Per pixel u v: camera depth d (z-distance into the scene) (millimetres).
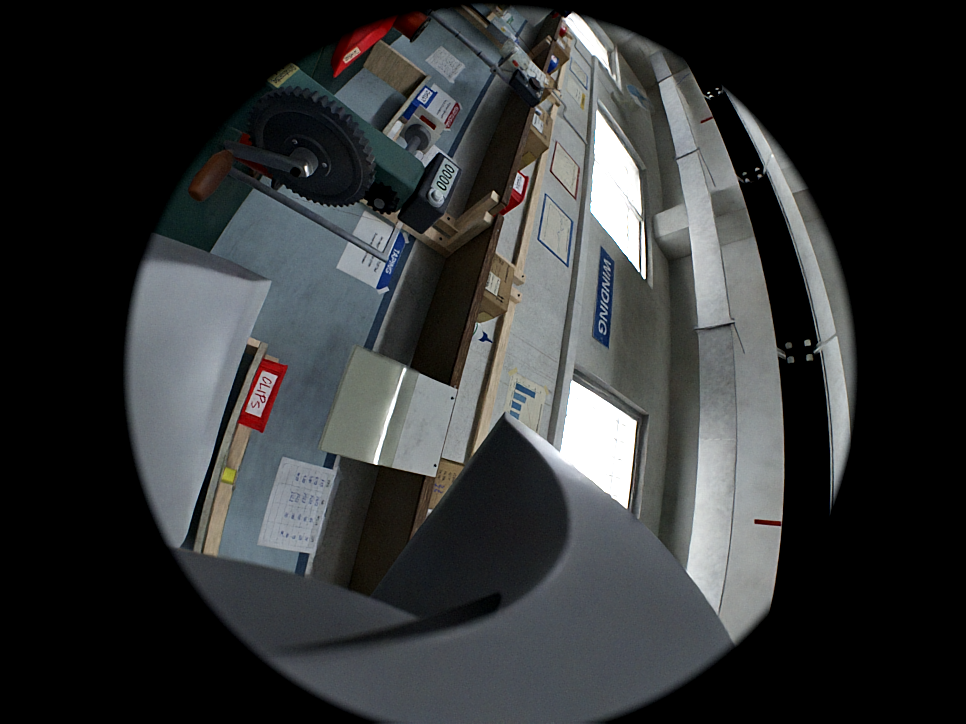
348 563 697
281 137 237
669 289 2584
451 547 55
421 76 832
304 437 675
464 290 772
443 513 65
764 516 1493
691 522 1814
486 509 52
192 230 418
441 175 324
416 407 581
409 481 627
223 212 517
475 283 740
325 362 726
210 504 423
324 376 721
